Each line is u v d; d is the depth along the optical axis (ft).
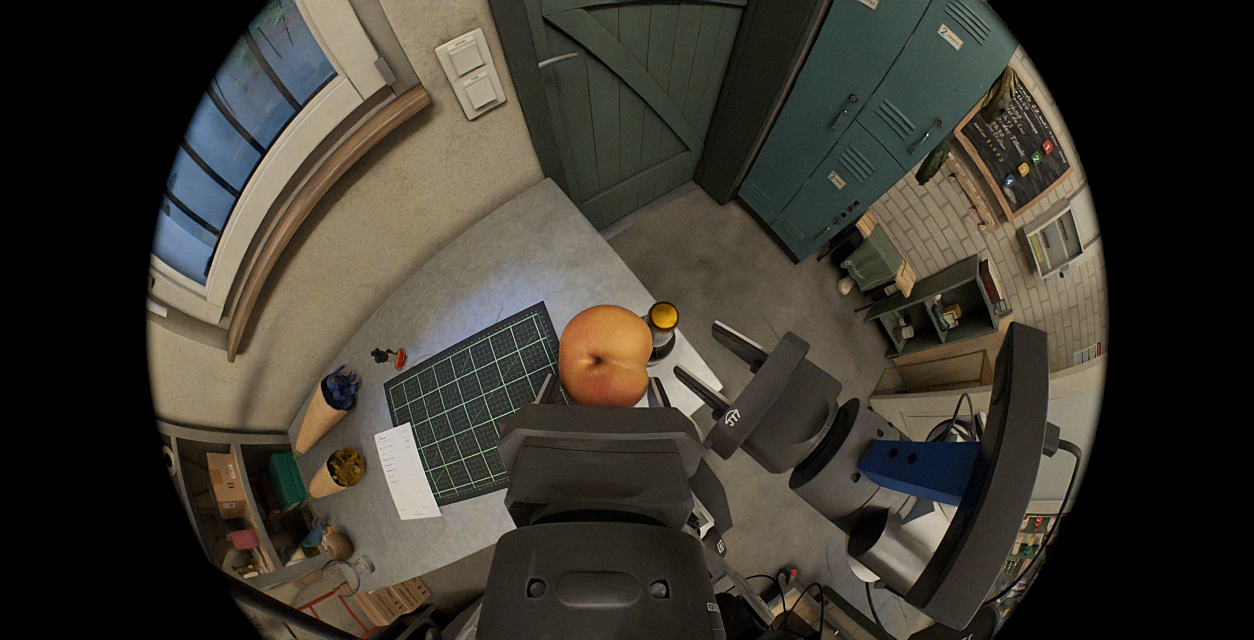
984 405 1.369
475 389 1.413
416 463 1.262
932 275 2.926
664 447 0.394
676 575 0.175
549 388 0.588
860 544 0.271
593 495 0.291
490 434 1.349
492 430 1.356
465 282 1.596
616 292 1.584
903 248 3.341
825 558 3.177
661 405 0.547
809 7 1.047
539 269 1.619
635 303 1.568
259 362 0.704
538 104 1.238
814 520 3.462
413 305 1.551
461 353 1.466
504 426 0.452
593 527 0.208
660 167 4.039
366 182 0.885
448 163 1.219
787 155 3.200
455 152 1.192
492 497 1.257
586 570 0.164
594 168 3.260
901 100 1.189
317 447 1.196
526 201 1.761
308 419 1.014
